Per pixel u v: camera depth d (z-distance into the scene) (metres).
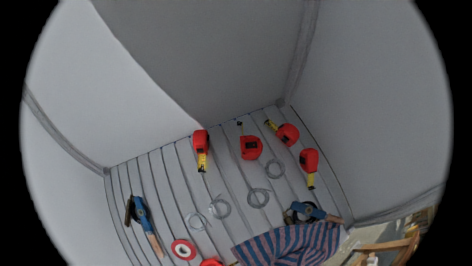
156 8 0.172
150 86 0.309
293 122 0.562
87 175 0.311
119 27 0.156
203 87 0.391
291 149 0.508
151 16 0.181
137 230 0.343
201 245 0.346
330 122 0.418
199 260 0.314
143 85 0.296
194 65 0.324
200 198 0.428
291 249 0.322
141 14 0.165
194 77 0.352
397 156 0.173
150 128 0.415
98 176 0.391
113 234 0.281
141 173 0.458
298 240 0.324
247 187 0.447
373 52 0.178
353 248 0.668
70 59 0.103
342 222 0.332
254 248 0.340
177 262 0.299
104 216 0.299
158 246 0.311
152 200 0.412
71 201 0.142
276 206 0.413
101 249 0.144
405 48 0.071
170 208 0.405
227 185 0.462
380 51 0.155
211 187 0.447
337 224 0.327
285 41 0.363
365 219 0.273
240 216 0.401
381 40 0.135
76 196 0.185
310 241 0.333
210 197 0.431
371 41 0.166
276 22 0.301
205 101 0.436
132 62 0.236
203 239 0.358
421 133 0.081
